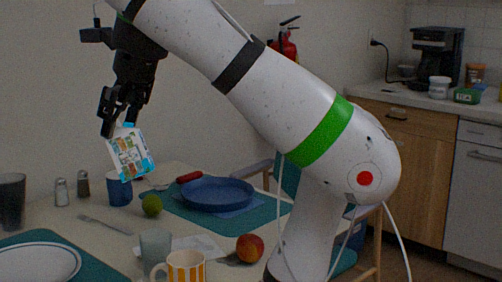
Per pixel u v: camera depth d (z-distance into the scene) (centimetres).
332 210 99.9
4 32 153.0
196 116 215.0
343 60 286.3
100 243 140.7
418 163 273.8
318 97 75.9
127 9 74.3
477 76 285.4
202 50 75.0
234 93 76.9
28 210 159.6
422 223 278.7
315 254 102.2
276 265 105.0
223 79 76.1
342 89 291.3
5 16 152.3
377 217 189.6
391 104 277.6
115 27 90.8
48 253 132.7
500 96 260.0
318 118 75.3
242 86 75.7
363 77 305.2
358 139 76.4
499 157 245.8
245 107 77.3
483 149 250.0
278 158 219.2
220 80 76.4
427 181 272.3
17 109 160.3
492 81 297.6
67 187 178.1
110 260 132.3
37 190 170.3
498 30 292.0
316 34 263.8
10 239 141.6
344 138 75.9
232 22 75.4
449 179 264.3
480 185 254.1
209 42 74.6
